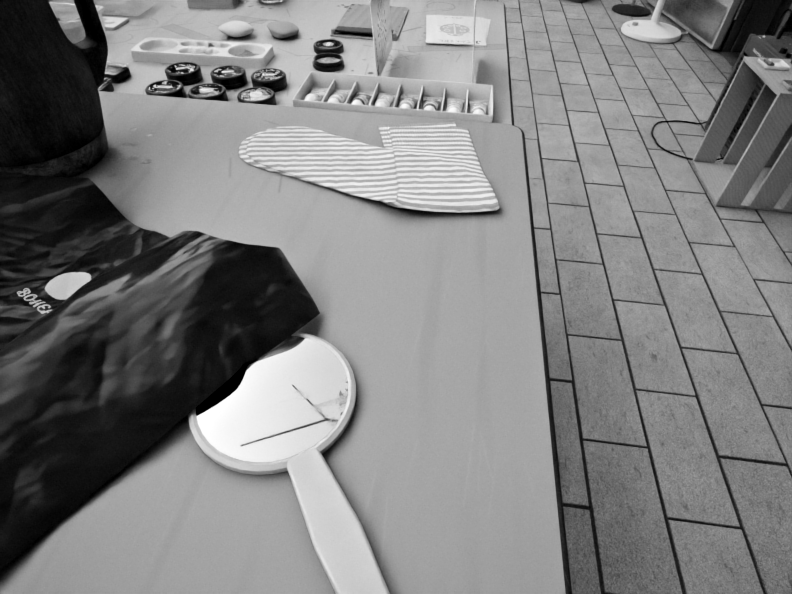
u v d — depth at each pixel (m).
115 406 0.258
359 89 0.681
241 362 0.293
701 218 1.692
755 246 1.592
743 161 1.620
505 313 0.343
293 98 0.612
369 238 0.397
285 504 0.248
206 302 0.290
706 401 1.173
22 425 0.240
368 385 0.299
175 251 0.308
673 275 1.484
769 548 0.944
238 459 0.257
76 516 0.241
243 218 0.412
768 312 1.385
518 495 0.254
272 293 0.309
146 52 0.737
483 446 0.272
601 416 1.138
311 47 0.802
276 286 0.312
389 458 0.266
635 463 1.060
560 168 1.901
